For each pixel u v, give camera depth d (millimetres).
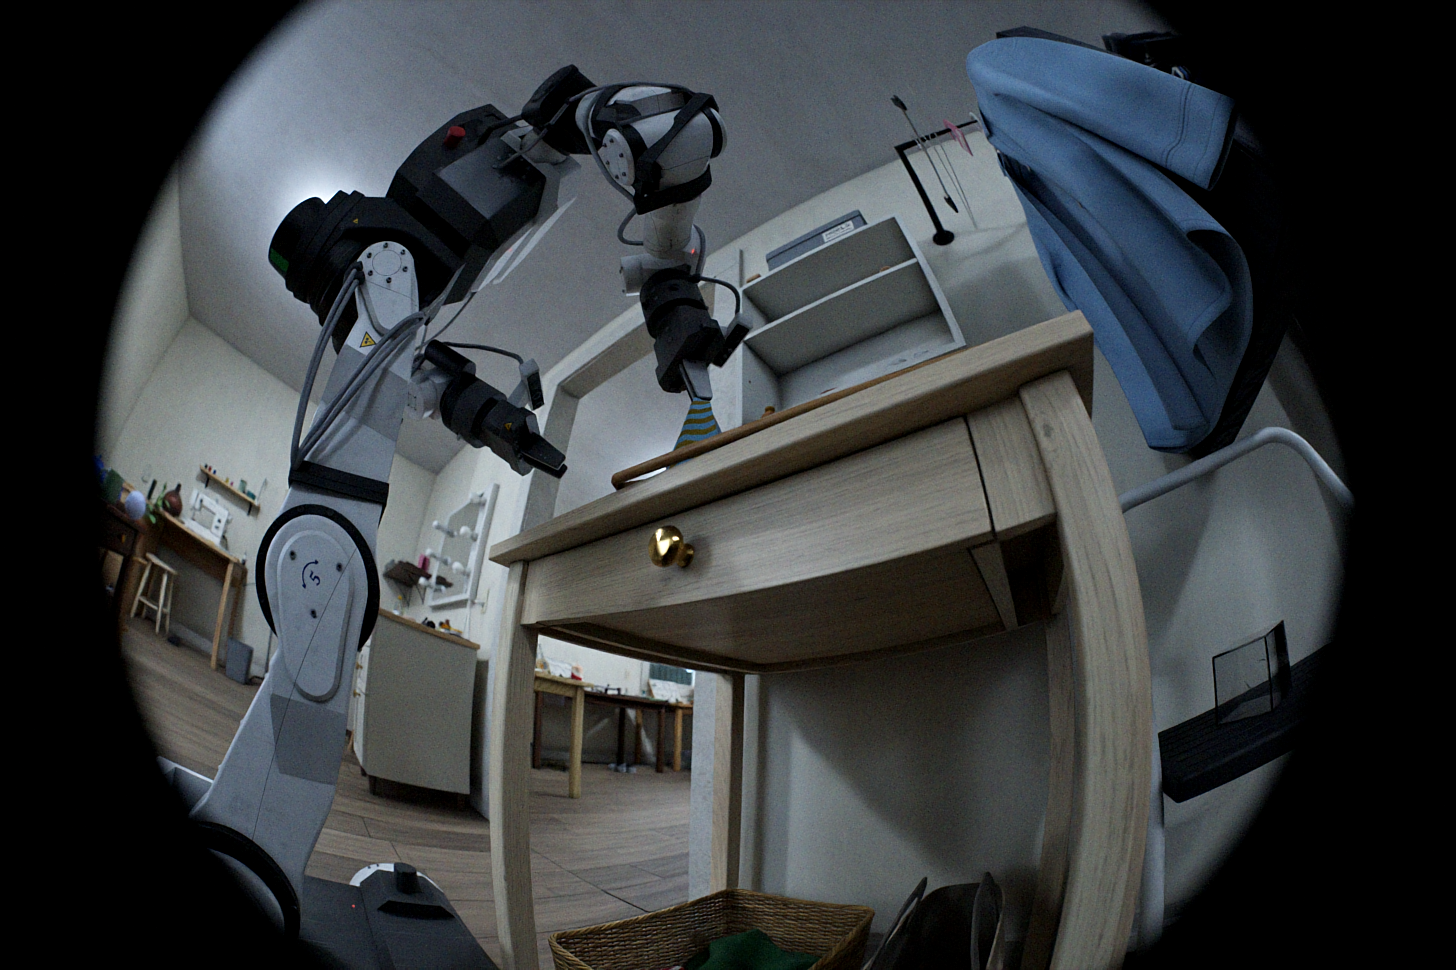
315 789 178
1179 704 324
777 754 767
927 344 936
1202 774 108
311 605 228
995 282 872
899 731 651
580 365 2070
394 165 1151
